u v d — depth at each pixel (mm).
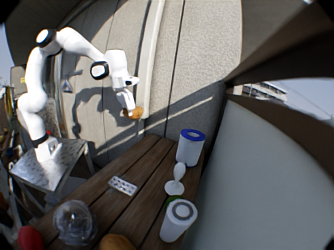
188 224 120
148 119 729
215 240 117
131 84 433
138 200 287
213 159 468
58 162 398
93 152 1184
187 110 619
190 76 550
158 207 276
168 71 581
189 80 560
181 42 496
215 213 188
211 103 559
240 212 104
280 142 78
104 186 302
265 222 52
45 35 153
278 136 84
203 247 136
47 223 98
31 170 255
